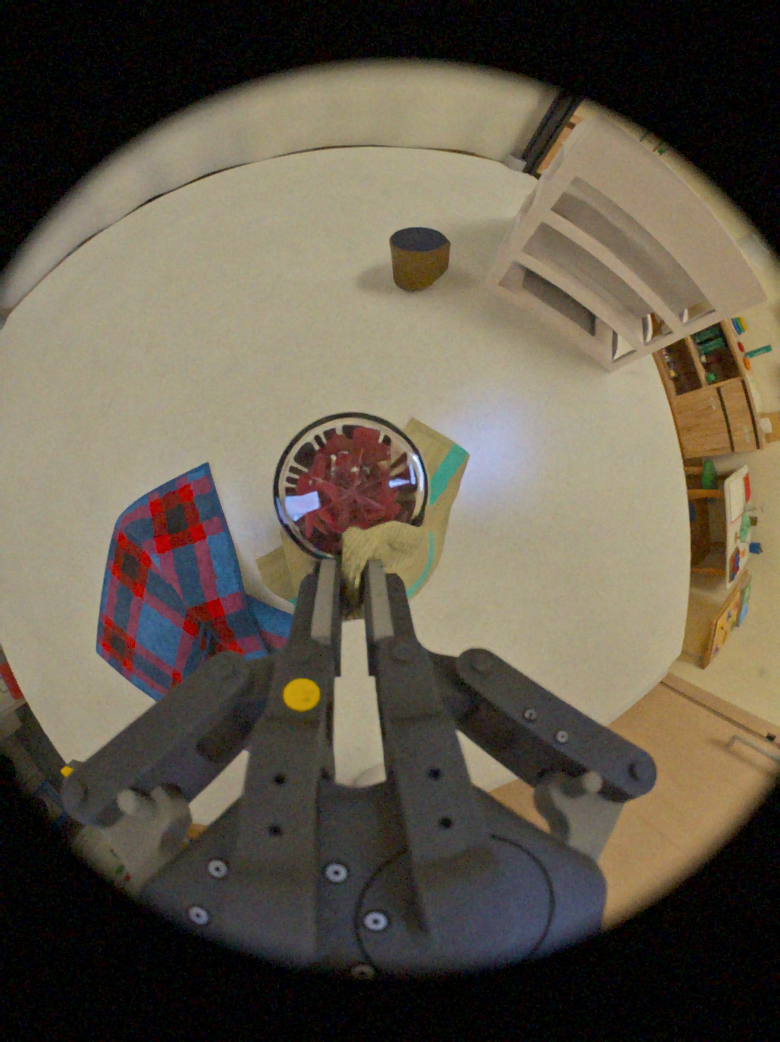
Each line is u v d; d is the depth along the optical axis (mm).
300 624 73
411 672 57
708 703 419
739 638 529
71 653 215
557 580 308
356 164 242
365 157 242
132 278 206
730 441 776
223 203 216
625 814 293
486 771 312
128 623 233
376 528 101
